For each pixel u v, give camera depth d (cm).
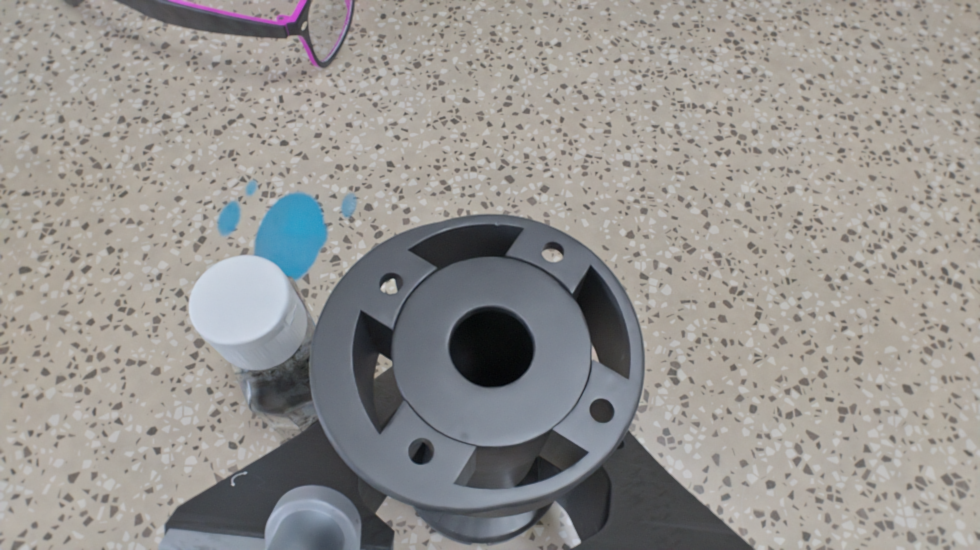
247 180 27.4
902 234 27.0
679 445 23.0
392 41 31.0
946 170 28.4
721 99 29.9
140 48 30.5
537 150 28.4
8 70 29.7
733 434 23.2
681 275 25.9
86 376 23.6
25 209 26.6
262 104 29.2
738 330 25.0
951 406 23.8
